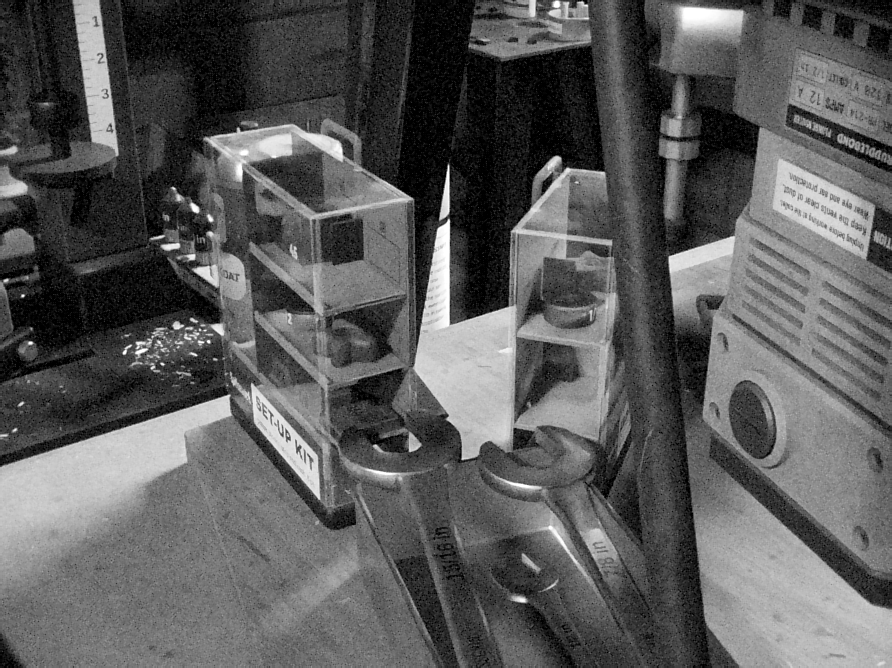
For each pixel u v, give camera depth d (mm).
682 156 439
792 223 384
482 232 2036
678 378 195
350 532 539
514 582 491
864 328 356
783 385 391
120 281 892
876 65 333
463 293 2324
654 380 193
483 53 1540
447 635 475
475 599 417
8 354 705
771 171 389
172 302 925
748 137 2465
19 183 1883
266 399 571
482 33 1636
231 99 2690
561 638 462
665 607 197
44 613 518
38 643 501
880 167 337
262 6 2652
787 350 390
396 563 516
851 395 363
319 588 503
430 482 482
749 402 399
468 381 665
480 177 1956
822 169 364
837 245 365
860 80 339
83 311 885
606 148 191
